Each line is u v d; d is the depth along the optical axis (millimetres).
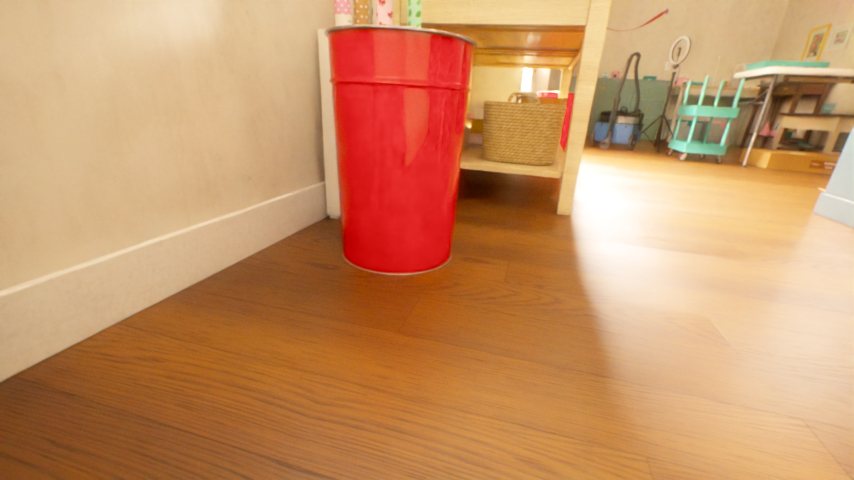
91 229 547
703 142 3399
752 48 5202
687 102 5607
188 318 613
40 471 361
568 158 1271
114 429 410
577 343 610
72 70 498
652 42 5476
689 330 667
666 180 2188
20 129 457
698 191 1921
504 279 819
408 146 707
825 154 3111
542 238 1090
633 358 582
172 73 632
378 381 502
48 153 486
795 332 682
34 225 483
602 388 515
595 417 465
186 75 657
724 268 953
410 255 798
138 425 416
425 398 479
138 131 592
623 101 5435
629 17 5450
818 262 1035
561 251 1000
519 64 2400
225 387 477
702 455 422
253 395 467
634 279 858
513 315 681
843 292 858
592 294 776
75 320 532
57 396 448
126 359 514
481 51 2560
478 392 494
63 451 382
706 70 5419
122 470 367
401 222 765
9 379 468
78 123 513
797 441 448
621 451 421
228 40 731
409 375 517
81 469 366
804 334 677
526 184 1834
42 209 489
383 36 634
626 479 389
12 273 469
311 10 965
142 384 473
